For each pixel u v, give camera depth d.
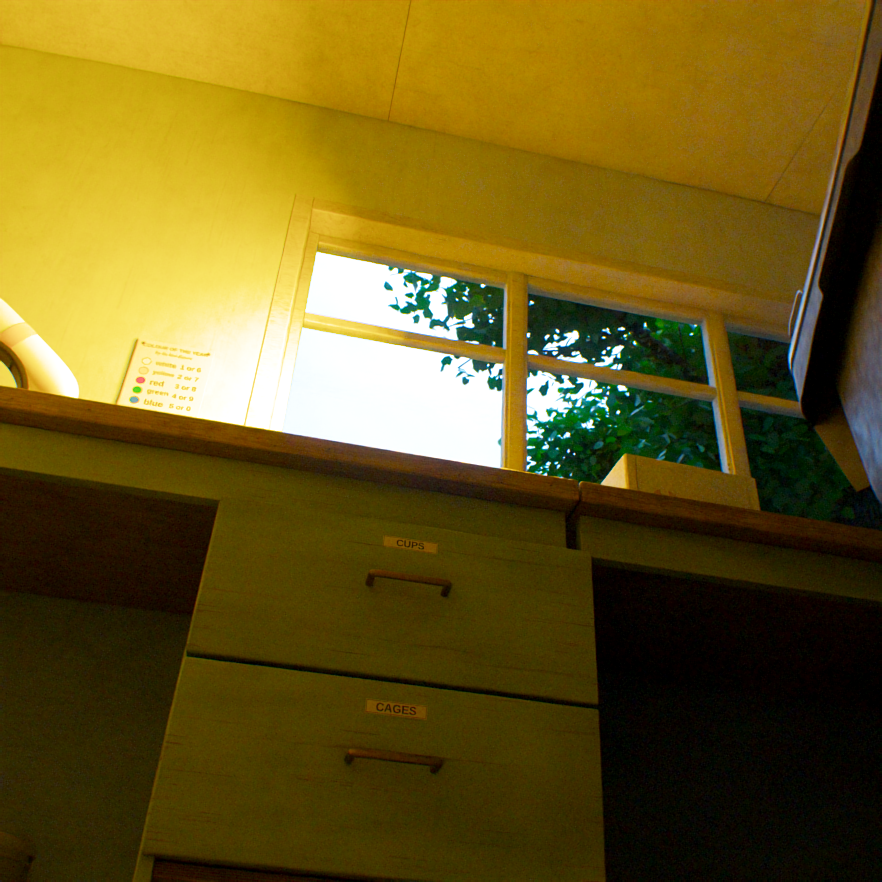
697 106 2.546
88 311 2.045
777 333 2.616
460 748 1.046
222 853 0.933
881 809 1.767
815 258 1.133
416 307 6.531
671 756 1.741
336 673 1.078
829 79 2.442
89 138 2.357
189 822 0.943
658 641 1.662
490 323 5.755
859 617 1.526
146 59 2.524
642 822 1.658
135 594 1.627
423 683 1.089
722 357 2.496
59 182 2.248
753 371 5.479
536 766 1.053
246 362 2.057
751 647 1.659
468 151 2.653
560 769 1.057
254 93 2.599
